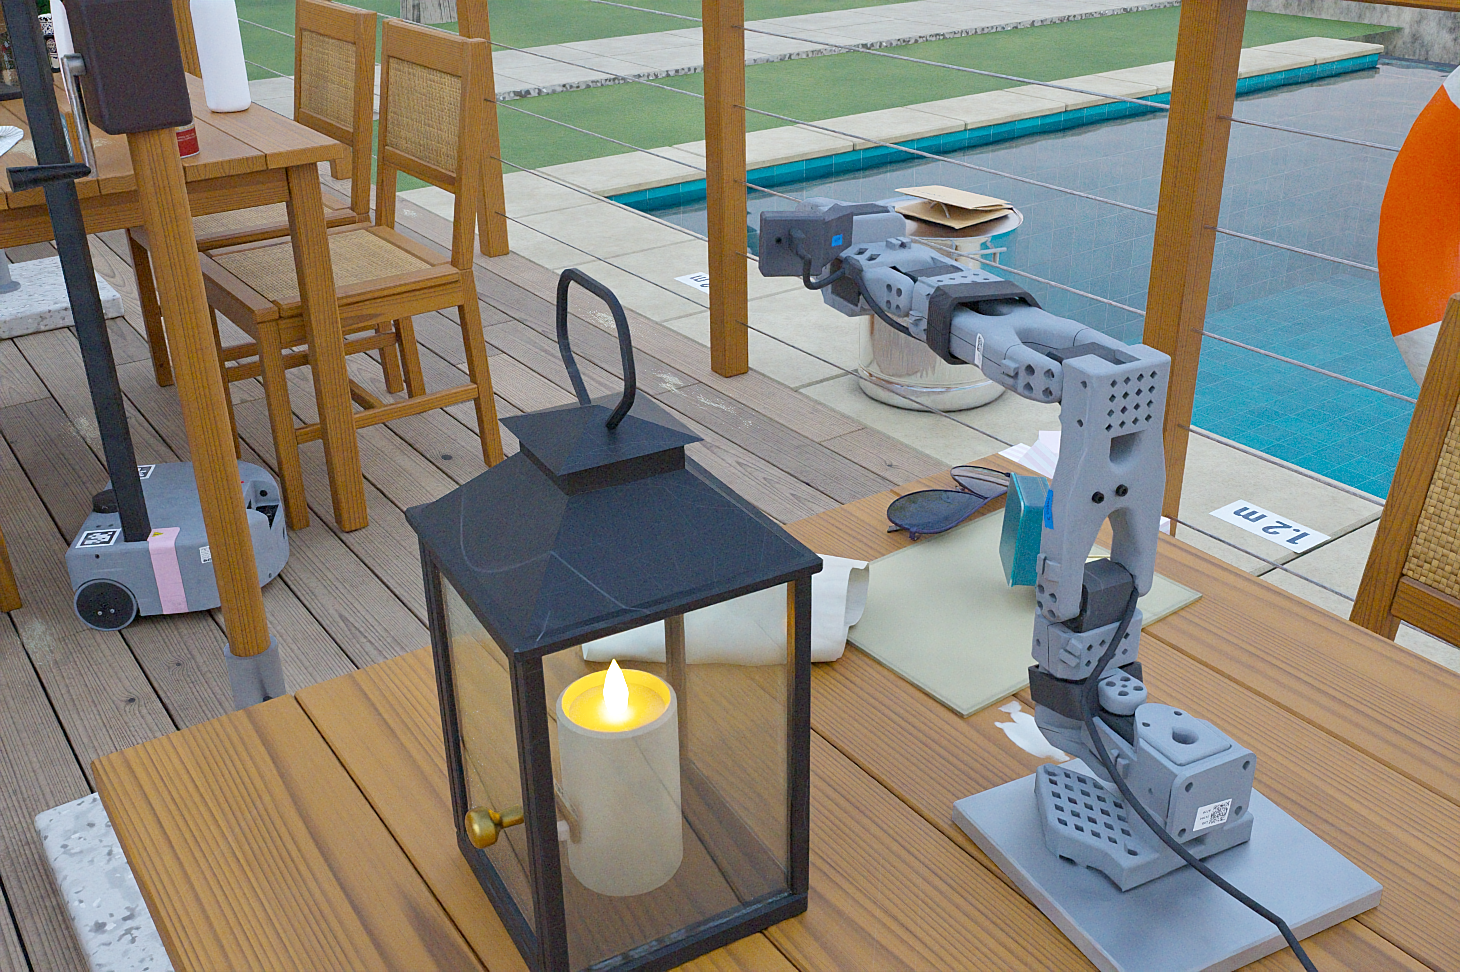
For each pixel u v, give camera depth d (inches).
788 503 110.19
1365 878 28.10
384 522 108.49
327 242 97.93
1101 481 27.60
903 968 26.90
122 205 89.71
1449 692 34.78
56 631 94.86
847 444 120.07
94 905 67.32
